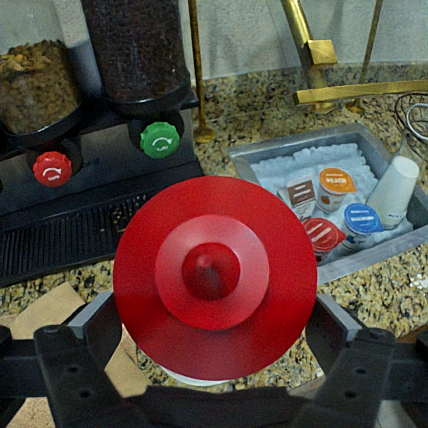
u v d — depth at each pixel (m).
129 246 0.116
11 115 0.337
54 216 0.577
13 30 0.487
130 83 0.360
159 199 0.121
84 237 0.549
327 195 0.590
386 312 0.437
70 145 0.402
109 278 0.510
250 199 0.115
